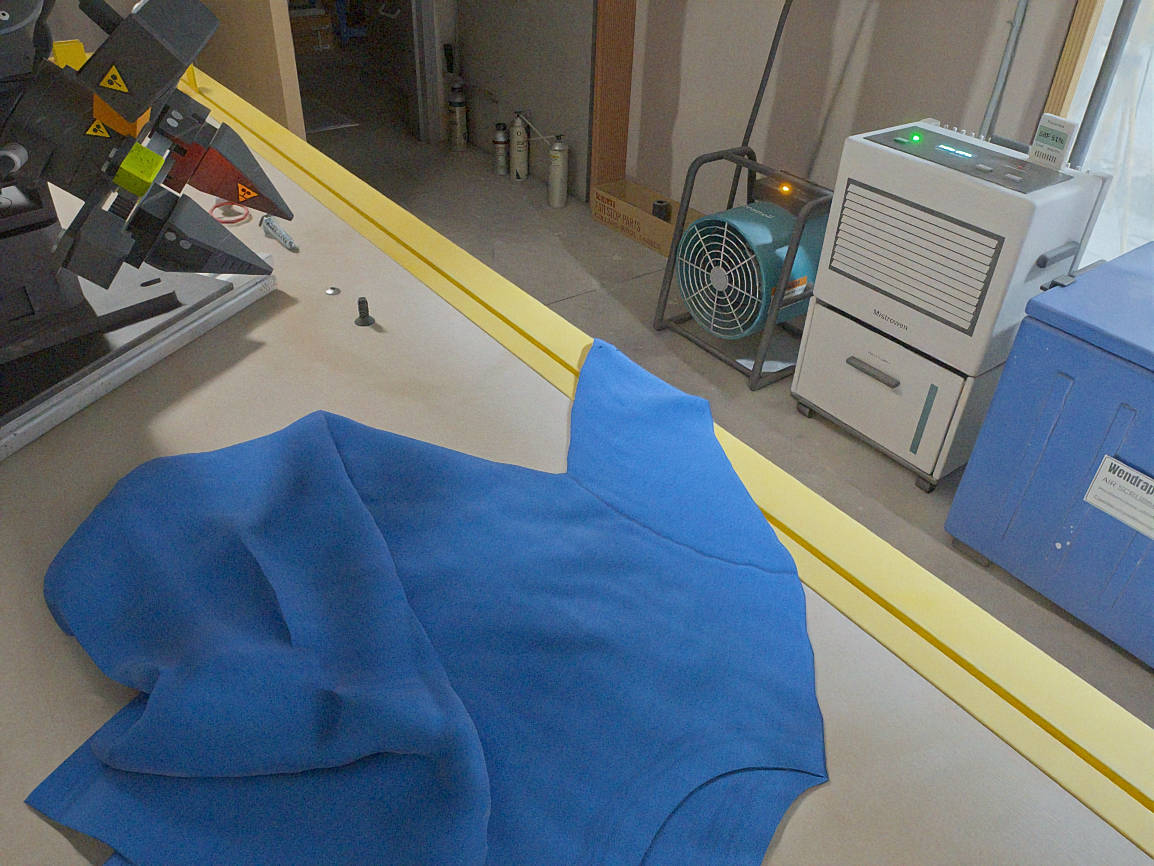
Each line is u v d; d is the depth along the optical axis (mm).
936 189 1437
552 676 376
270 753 316
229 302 631
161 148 454
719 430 538
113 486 445
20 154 395
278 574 397
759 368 1950
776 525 473
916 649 398
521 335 630
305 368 583
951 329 1505
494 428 534
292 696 332
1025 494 1389
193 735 310
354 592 397
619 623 404
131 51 377
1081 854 317
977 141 1566
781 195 1962
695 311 2108
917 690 380
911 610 418
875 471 1757
